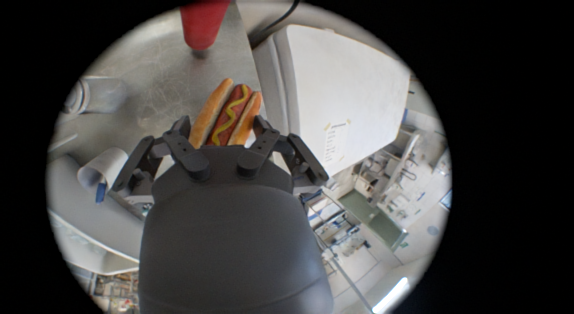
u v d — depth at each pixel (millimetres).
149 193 62
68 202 130
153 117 219
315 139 405
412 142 1010
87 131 159
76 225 131
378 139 579
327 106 334
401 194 1751
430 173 1055
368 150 601
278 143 109
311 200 2099
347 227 3767
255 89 257
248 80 238
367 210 2565
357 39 269
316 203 1987
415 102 759
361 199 2871
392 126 568
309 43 192
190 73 191
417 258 1320
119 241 231
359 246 2970
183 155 67
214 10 51
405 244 1716
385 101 400
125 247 240
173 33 121
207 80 213
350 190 3175
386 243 1772
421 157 1164
